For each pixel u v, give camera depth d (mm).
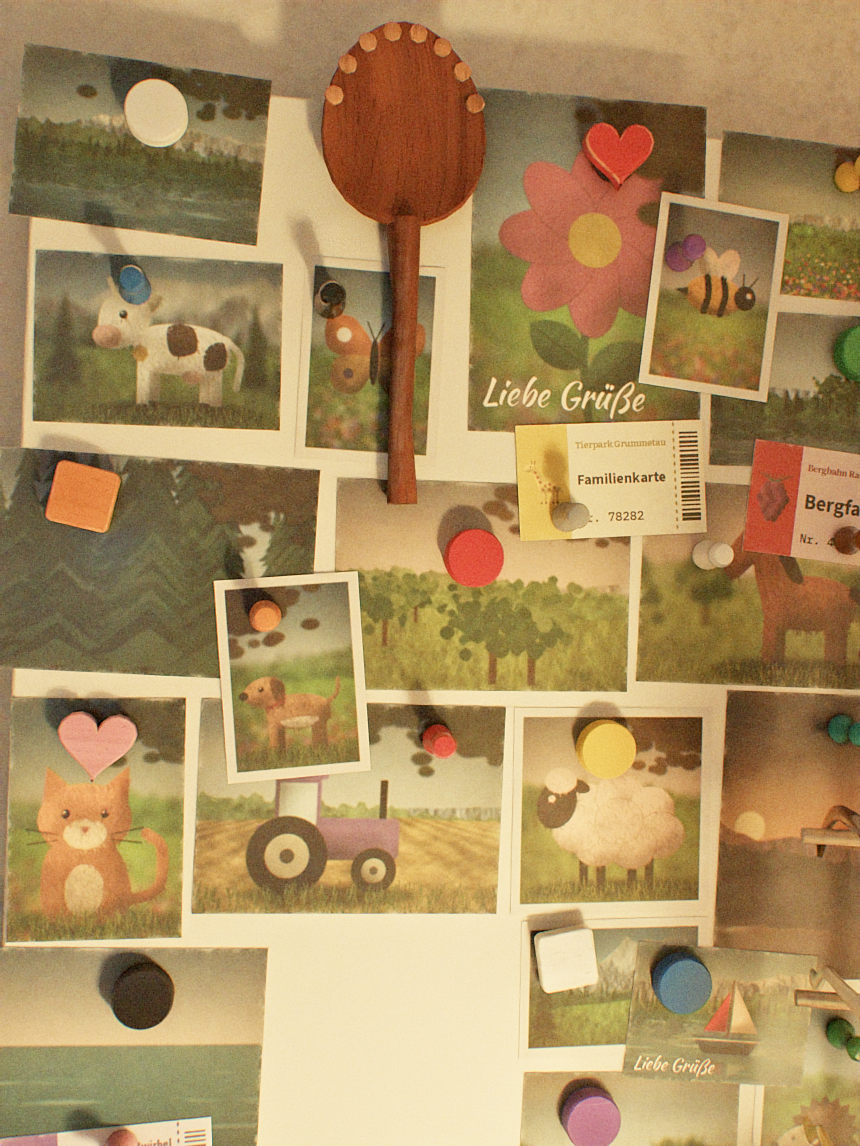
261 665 488
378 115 487
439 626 500
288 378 490
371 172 486
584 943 501
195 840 485
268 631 488
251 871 489
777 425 523
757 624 522
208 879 486
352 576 494
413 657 499
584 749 501
